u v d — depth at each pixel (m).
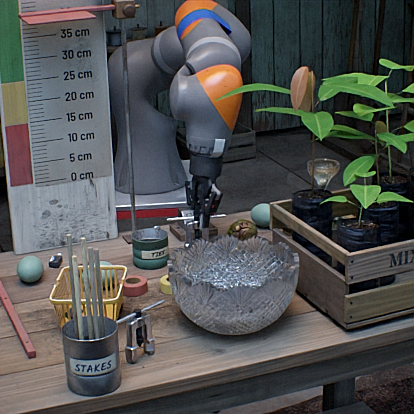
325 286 2.039
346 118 5.900
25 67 2.290
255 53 5.856
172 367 1.895
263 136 6.119
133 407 1.892
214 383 1.884
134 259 2.339
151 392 1.839
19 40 2.263
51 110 2.345
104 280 2.206
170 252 2.418
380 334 1.996
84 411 1.799
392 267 1.984
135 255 2.330
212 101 2.249
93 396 1.801
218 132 2.279
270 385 1.994
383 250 1.961
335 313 2.017
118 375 1.823
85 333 1.862
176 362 1.912
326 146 5.876
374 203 2.123
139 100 2.955
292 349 1.947
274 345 1.964
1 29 2.240
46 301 2.180
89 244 2.480
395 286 2.002
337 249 1.967
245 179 5.375
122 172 3.053
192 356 1.933
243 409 3.229
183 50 2.541
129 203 2.957
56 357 1.942
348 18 6.009
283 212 2.163
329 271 2.012
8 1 2.225
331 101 6.145
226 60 2.409
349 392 2.857
